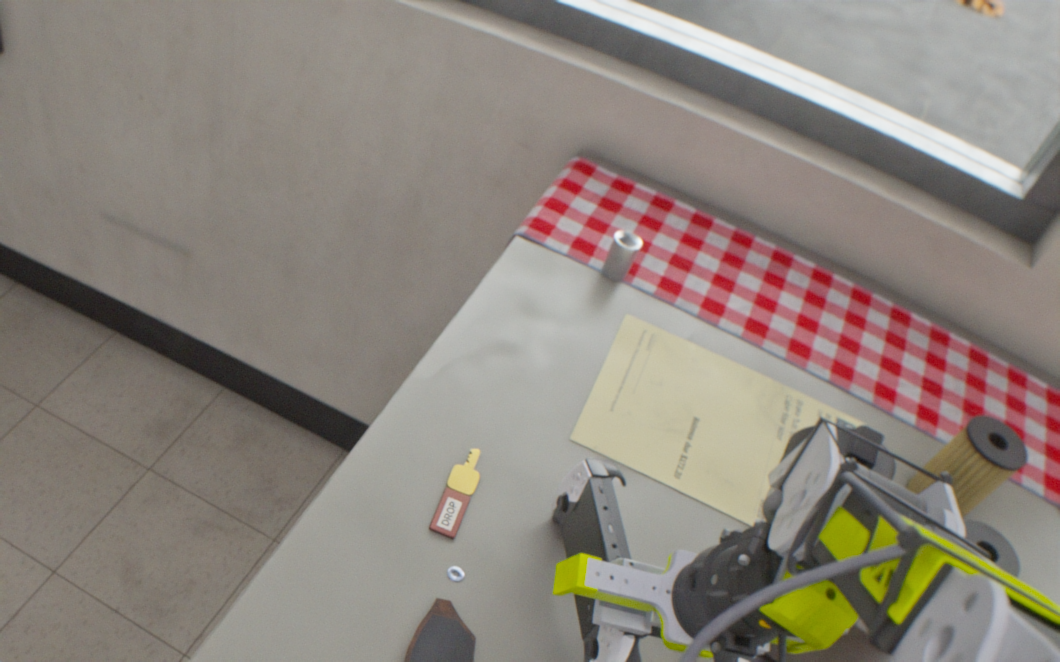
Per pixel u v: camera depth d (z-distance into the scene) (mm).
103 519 1720
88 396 1892
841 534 324
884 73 2994
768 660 686
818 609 418
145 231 1705
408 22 1105
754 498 783
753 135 957
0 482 1761
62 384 1909
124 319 1947
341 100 1251
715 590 483
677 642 526
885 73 2995
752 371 875
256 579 720
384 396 1655
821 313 935
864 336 918
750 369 878
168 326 1875
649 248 979
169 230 1664
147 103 1463
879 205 919
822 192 950
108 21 1378
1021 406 873
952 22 3388
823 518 352
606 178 1053
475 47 1078
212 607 1622
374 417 1713
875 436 437
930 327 936
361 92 1223
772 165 964
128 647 1573
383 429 812
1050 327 881
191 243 1656
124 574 1654
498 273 941
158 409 1878
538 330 894
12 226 1940
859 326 927
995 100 2982
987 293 904
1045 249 838
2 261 2057
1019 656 182
